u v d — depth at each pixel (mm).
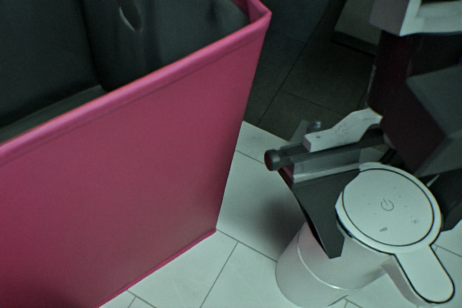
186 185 292
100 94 526
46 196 203
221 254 438
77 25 445
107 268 338
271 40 1663
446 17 173
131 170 234
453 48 178
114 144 204
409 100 143
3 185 177
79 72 494
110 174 224
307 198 233
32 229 218
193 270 428
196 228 390
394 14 182
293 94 1524
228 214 462
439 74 142
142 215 294
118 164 221
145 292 415
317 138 220
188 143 247
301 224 458
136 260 366
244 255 438
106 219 265
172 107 210
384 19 188
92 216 251
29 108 494
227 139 277
